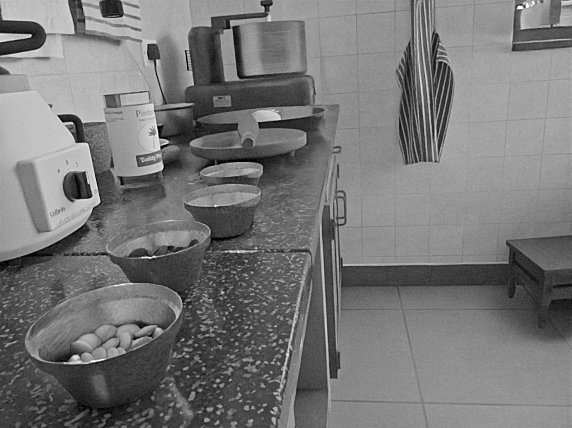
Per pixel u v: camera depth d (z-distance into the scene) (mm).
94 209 627
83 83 1096
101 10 648
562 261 1674
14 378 277
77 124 769
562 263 1659
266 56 1453
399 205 2009
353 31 1806
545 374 1477
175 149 920
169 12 1644
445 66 1788
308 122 1136
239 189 530
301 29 1490
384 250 2086
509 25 1729
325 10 1795
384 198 2008
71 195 478
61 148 492
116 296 298
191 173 802
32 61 919
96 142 834
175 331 250
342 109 1909
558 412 1319
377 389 1473
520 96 1804
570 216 1929
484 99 1825
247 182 589
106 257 455
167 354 258
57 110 995
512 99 1811
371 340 1732
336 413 1386
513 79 1787
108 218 582
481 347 1639
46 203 448
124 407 246
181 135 1294
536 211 1941
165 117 1265
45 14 877
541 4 1603
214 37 1537
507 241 1890
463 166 1920
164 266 347
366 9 1775
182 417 236
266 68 1465
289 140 820
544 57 1748
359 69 1849
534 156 1870
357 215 2049
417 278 2096
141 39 1284
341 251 2115
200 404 245
